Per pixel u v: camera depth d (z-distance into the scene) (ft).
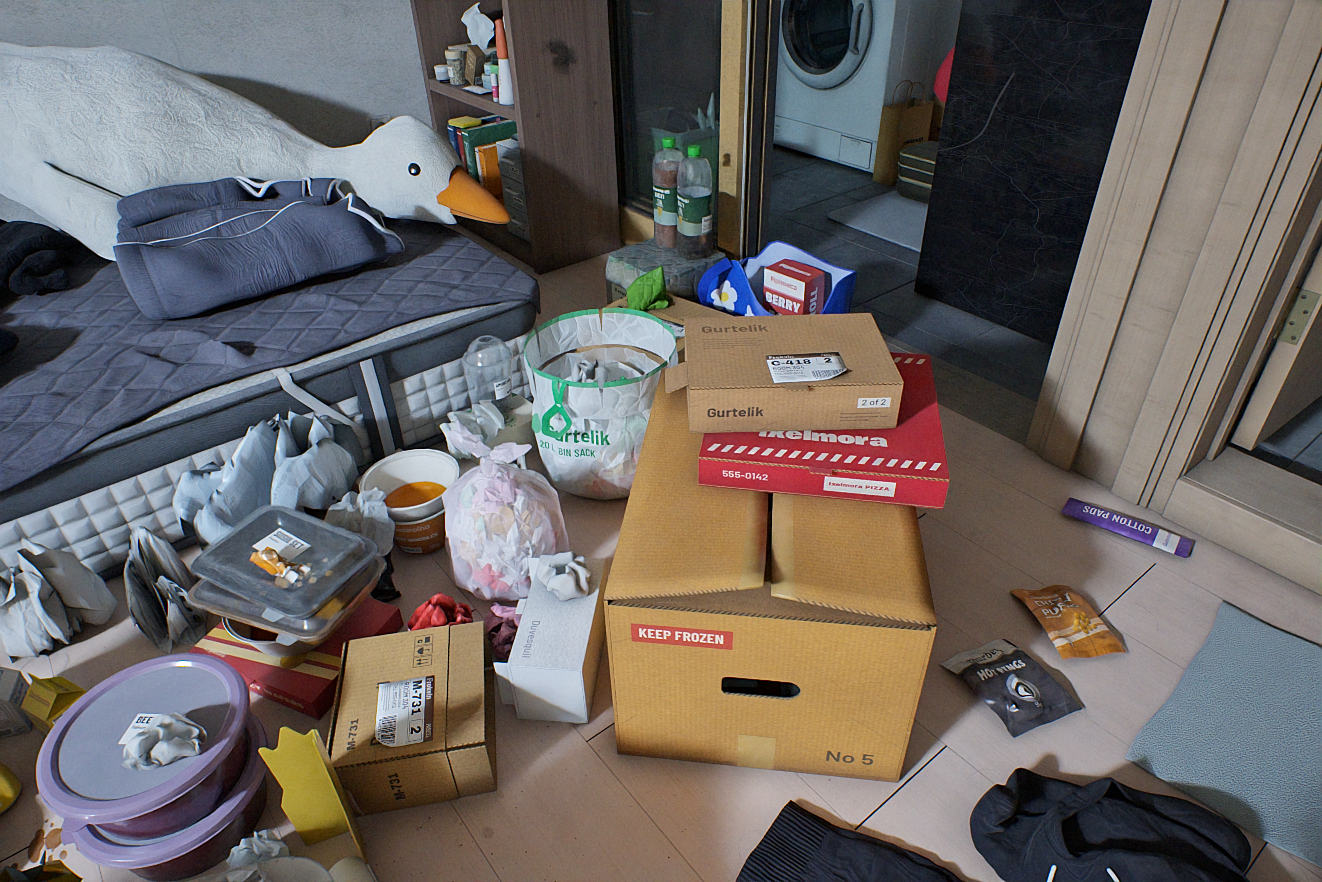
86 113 5.575
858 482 3.410
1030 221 6.179
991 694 3.737
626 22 7.499
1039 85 5.751
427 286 5.486
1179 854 2.984
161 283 5.024
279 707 3.865
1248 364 4.407
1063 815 3.095
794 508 3.438
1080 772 3.497
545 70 6.881
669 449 3.799
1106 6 5.239
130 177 5.732
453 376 5.396
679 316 5.746
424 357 5.200
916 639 2.967
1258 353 4.349
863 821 3.353
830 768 3.478
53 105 5.519
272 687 3.808
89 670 4.070
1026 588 4.363
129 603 4.055
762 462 3.441
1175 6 3.794
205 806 3.084
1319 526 4.289
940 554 4.588
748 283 5.861
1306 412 5.680
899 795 3.432
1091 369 4.772
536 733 3.717
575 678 3.564
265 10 7.080
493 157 8.019
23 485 4.101
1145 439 4.677
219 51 7.005
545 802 3.445
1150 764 3.501
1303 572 4.292
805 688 3.202
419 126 6.044
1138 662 3.955
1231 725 3.649
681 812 3.395
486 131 8.137
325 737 3.726
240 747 3.200
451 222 6.197
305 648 3.917
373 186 6.147
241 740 3.208
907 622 2.974
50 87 5.557
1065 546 4.615
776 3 6.129
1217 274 4.067
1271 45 3.594
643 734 3.511
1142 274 4.386
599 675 3.970
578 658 3.579
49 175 5.542
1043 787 3.340
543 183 7.346
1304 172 3.667
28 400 4.410
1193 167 4.008
